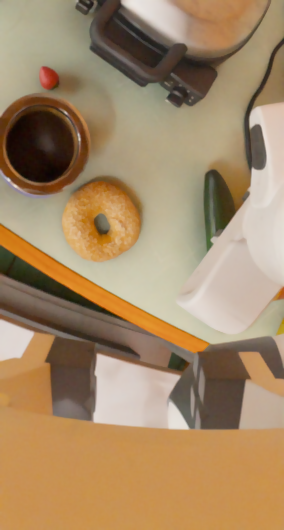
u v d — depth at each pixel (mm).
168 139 560
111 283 493
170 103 532
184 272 538
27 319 978
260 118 303
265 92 642
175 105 532
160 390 606
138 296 505
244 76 630
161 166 549
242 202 594
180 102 534
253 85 635
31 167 459
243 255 337
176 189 553
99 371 570
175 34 486
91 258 469
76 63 518
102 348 1055
